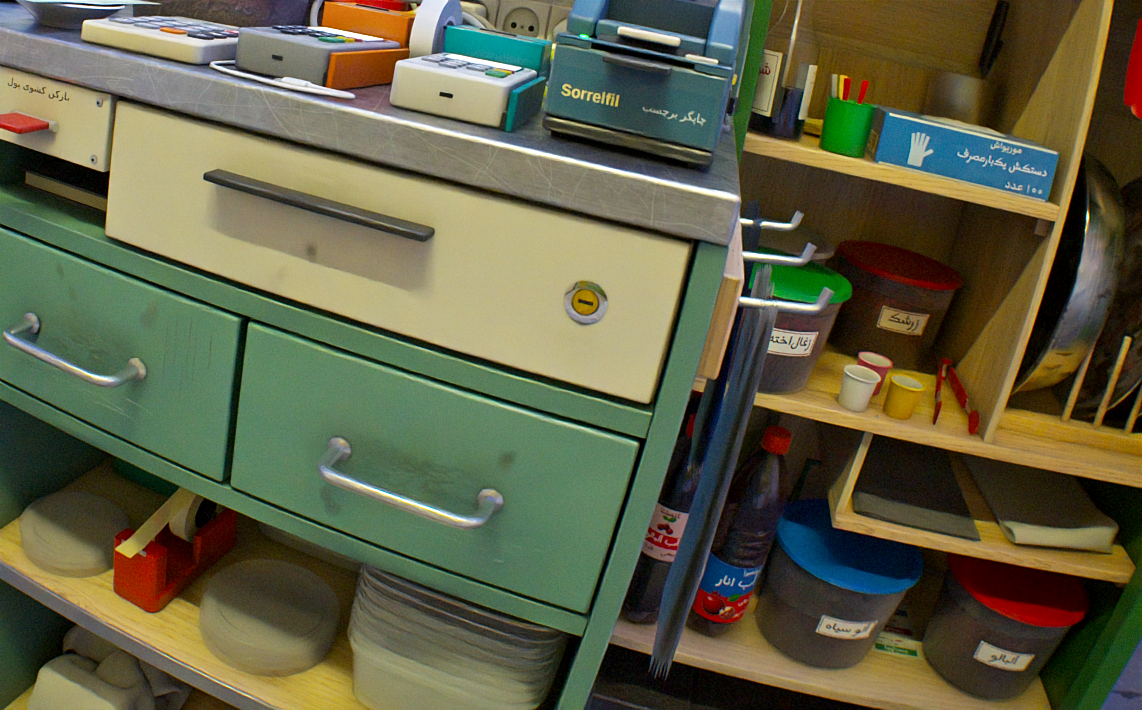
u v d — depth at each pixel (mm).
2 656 816
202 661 682
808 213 1307
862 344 1130
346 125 552
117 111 622
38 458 840
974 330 1035
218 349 611
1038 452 874
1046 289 1070
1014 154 869
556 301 520
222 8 777
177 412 631
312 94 575
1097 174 904
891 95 1243
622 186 495
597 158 516
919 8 1231
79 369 612
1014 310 912
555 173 508
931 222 1236
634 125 537
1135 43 770
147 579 722
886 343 1108
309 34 638
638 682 1159
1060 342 872
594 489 522
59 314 664
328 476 544
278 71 612
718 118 517
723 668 1033
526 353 530
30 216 667
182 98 595
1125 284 992
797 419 1338
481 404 543
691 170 528
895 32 1249
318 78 600
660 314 498
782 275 1028
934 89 1147
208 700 916
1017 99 1056
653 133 533
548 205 533
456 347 546
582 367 518
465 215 536
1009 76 1105
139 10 811
